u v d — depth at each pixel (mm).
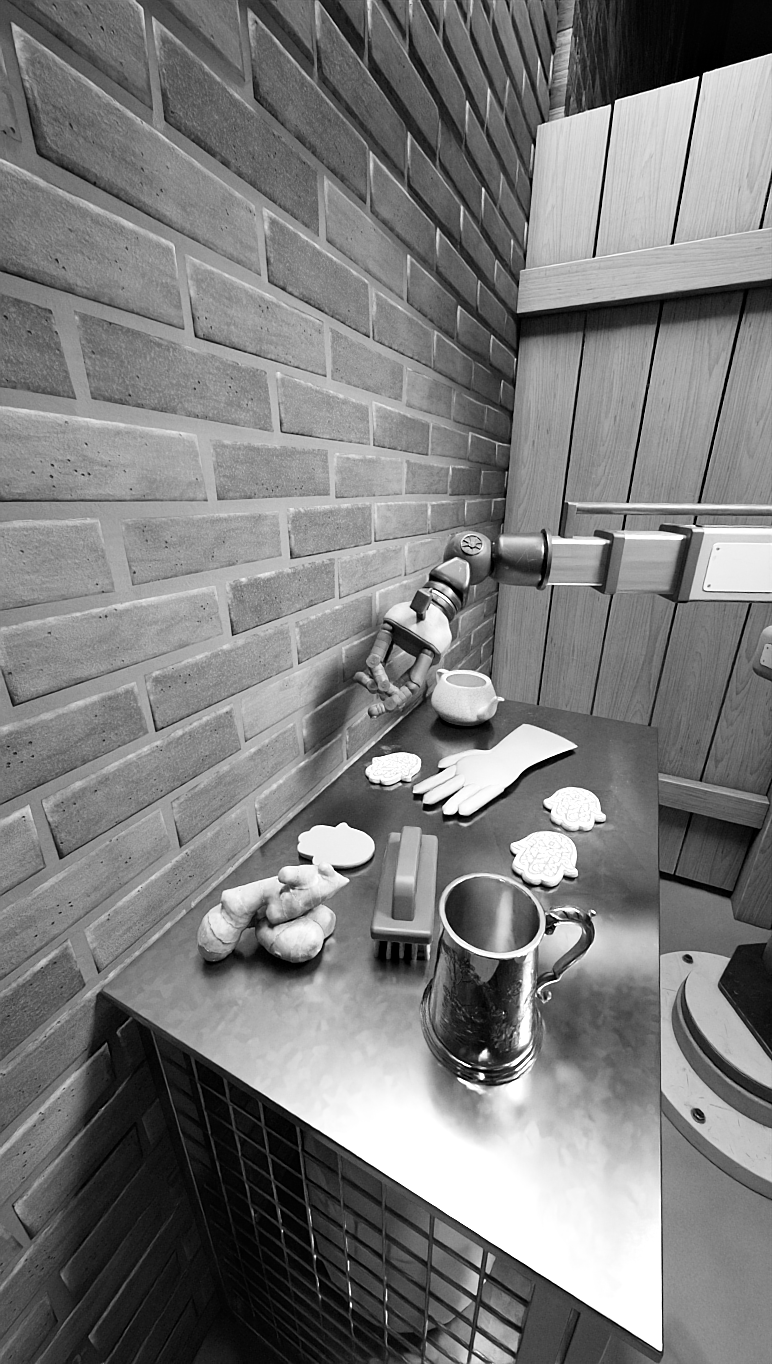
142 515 406
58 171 314
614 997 439
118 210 349
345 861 581
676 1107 943
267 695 589
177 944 485
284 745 637
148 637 428
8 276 300
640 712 1404
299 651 630
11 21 280
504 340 1145
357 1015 422
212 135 402
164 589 437
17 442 317
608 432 1209
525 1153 335
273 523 547
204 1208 603
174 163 377
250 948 482
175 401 414
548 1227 302
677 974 1203
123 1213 521
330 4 494
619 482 1235
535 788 744
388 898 491
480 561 646
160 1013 422
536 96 1058
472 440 1060
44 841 379
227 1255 672
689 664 1305
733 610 1220
